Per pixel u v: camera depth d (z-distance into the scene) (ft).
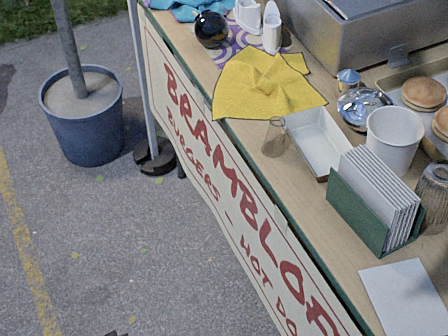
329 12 4.603
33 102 8.681
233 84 4.891
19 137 8.216
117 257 6.903
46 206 7.415
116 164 7.854
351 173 3.768
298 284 4.240
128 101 8.658
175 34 5.370
